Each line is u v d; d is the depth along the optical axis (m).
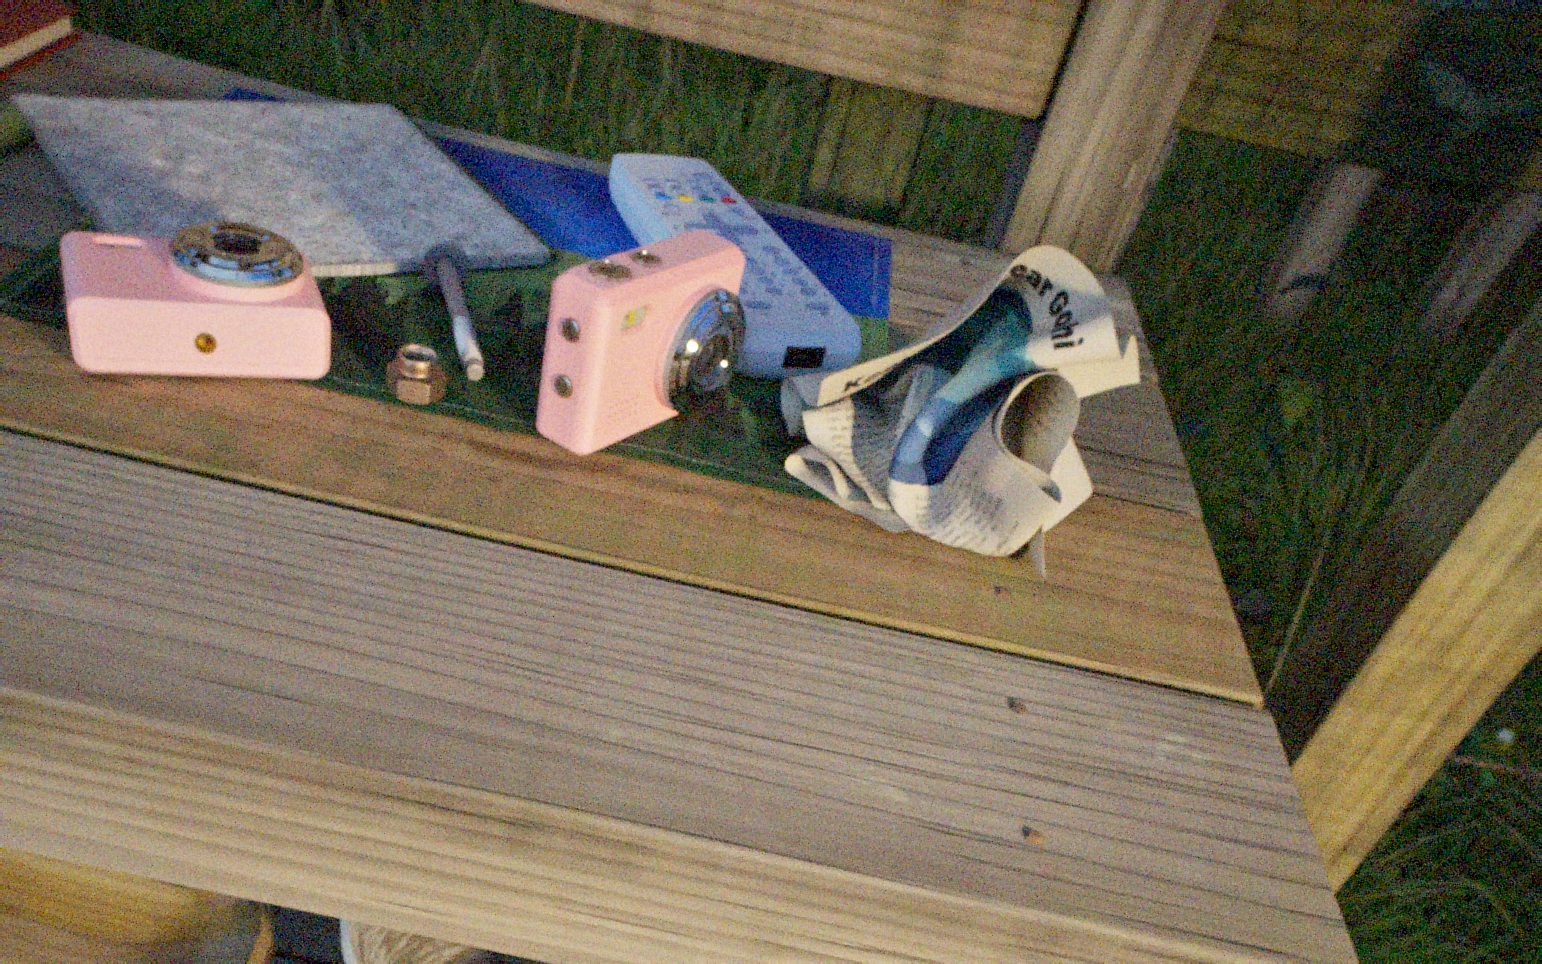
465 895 0.414
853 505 0.481
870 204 0.824
